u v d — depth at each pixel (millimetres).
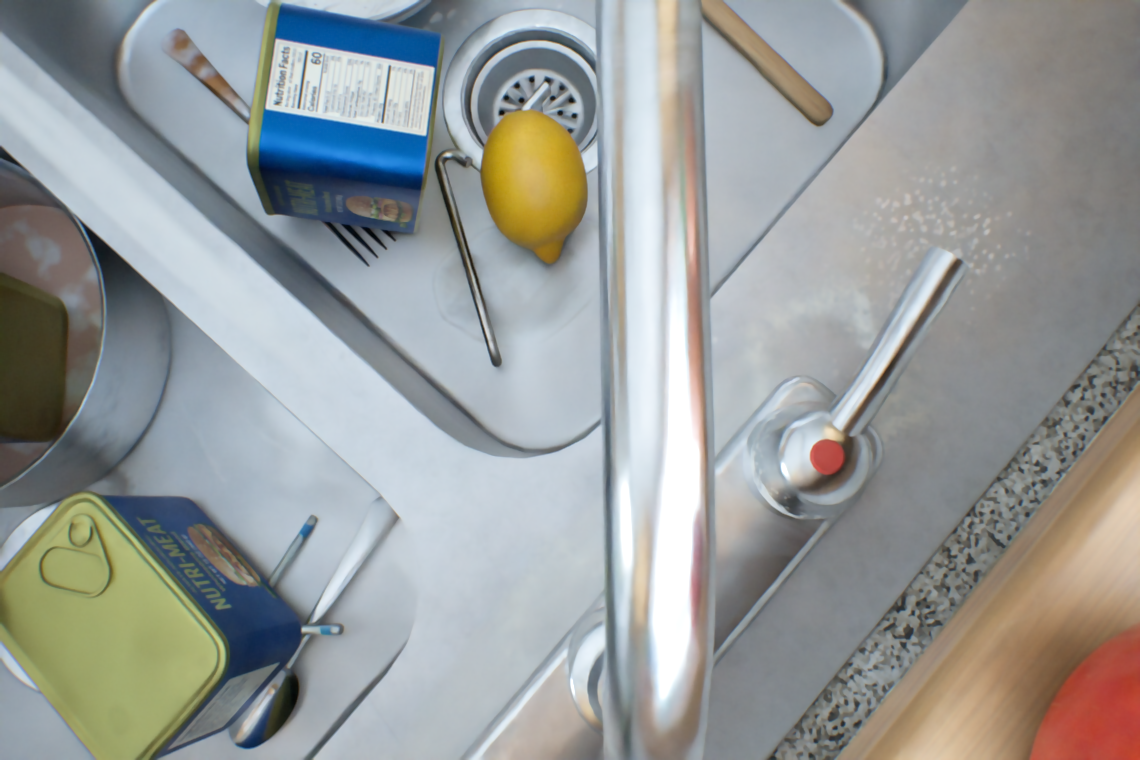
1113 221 441
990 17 454
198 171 645
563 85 681
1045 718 187
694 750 213
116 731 515
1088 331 435
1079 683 181
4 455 621
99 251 559
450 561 426
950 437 430
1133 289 437
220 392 629
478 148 647
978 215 442
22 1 559
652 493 190
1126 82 449
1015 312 436
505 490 429
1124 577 206
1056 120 447
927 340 435
